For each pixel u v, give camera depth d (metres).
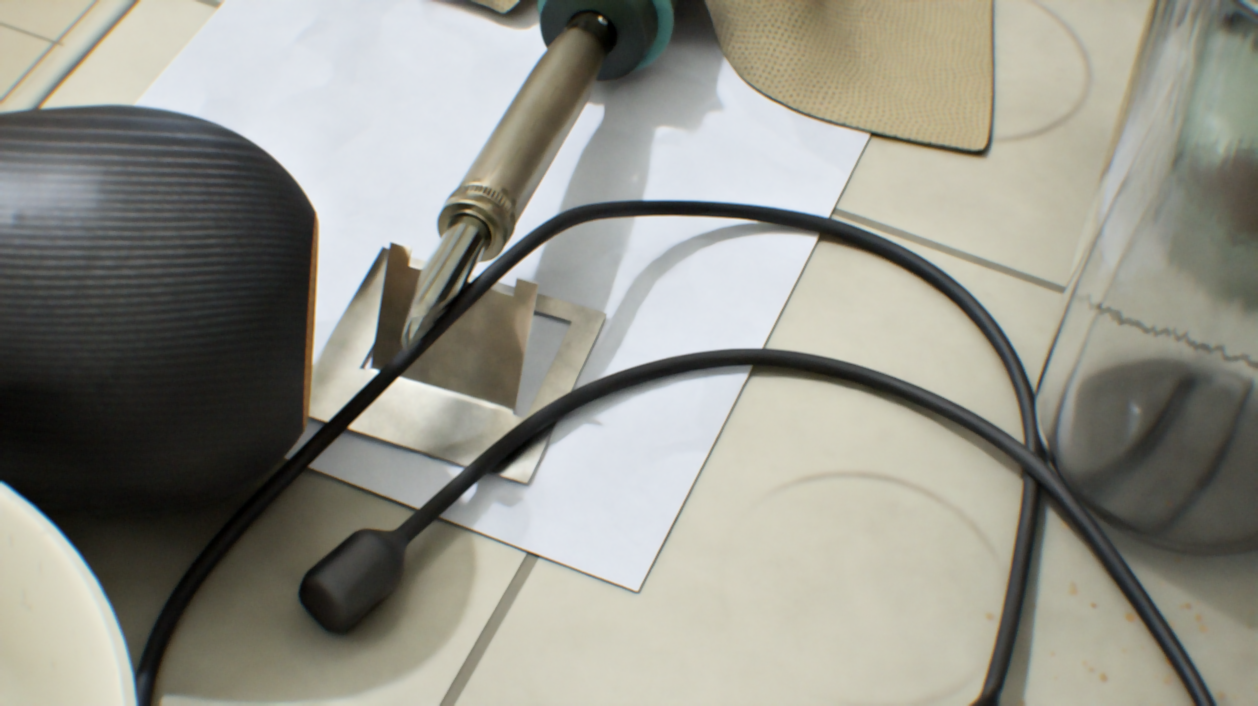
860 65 0.577
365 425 0.484
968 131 0.567
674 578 0.465
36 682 0.393
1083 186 0.559
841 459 0.491
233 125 0.548
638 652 0.451
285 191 0.435
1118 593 0.471
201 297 0.413
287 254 0.427
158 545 0.460
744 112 0.566
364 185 0.537
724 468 0.486
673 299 0.519
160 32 0.572
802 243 0.535
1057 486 0.480
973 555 0.475
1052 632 0.463
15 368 0.408
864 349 0.514
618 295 0.518
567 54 0.530
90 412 0.412
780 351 0.505
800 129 0.563
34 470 0.421
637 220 0.536
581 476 0.481
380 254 0.519
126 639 0.443
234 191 0.423
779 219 0.535
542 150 0.505
